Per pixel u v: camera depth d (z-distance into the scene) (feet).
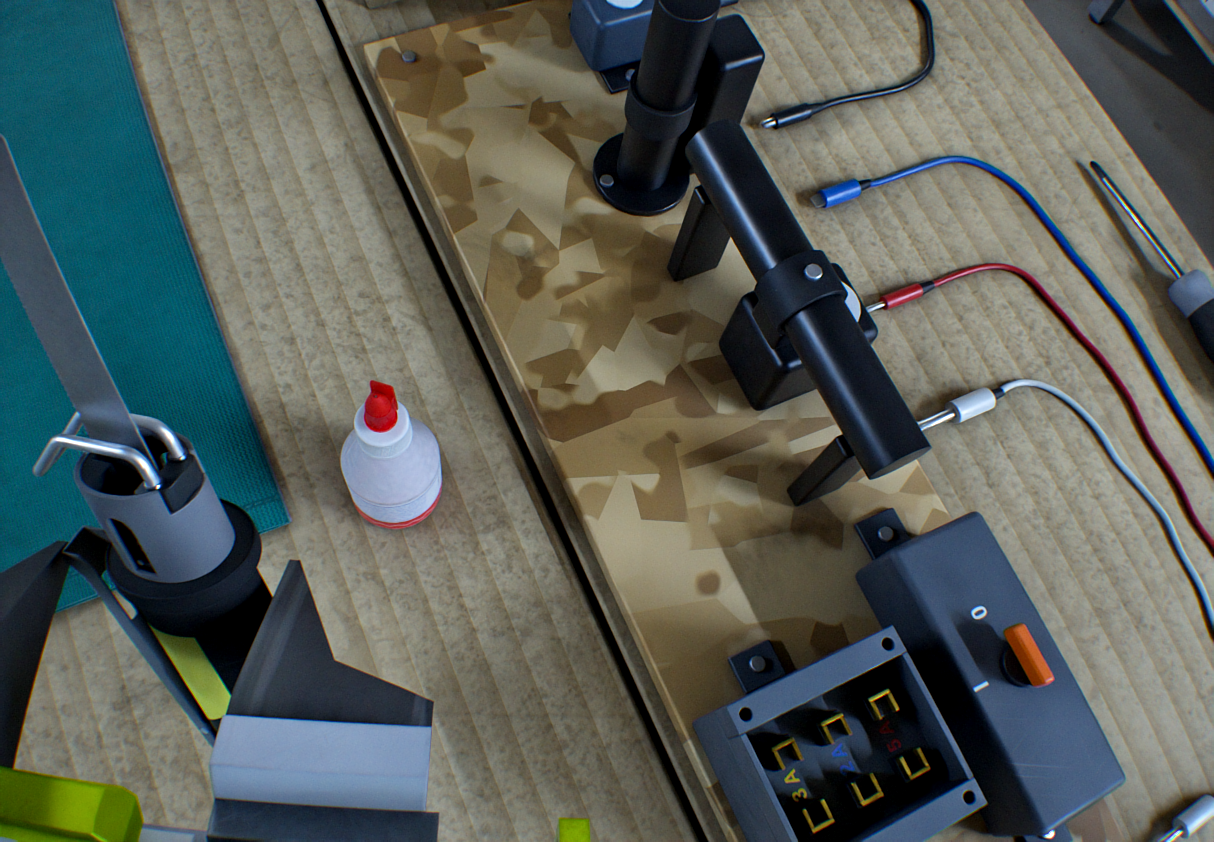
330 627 1.702
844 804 1.464
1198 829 1.743
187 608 0.691
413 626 1.720
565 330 1.901
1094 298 2.156
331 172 2.035
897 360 2.035
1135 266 2.204
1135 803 1.752
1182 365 2.122
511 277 1.930
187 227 1.949
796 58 2.302
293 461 1.801
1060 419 2.032
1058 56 2.419
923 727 1.506
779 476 1.844
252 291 1.915
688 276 1.967
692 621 1.723
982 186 2.231
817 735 1.488
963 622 1.591
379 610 1.723
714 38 1.756
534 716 1.689
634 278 1.963
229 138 2.036
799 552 1.794
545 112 2.085
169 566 0.682
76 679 1.615
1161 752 1.795
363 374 1.880
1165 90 6.323
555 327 1.901
